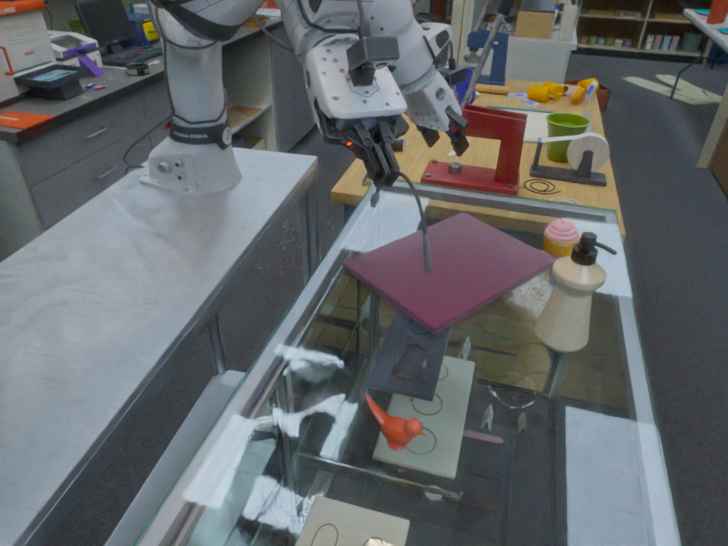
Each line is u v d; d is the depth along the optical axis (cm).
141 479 167.5
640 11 654.9
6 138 161.7
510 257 93.6
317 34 62.9
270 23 306.0
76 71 192.8
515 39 304.3
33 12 182.5
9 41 175.7
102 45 226.2
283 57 331.6
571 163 138.5
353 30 63.4
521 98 198.2
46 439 63.9
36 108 177.9
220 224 106.5
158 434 181.6
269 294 246.9
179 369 206.7
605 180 137.6
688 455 179.3
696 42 620.4
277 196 117.0
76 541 151.1
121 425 69.3
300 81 363.2
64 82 182.0
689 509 163.2
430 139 104.3
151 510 132.4
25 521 55.5
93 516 157.3
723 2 417.8
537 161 140.0
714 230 304.9
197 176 114.9
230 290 96.2
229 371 187.2
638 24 652.7
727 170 343.8
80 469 62.2
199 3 60.4
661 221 312.3
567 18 295.3
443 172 135.6
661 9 649.6
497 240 98.3
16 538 54.1
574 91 191.4
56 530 59.9
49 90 184.4
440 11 685.8
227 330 225.8
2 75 173.9
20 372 72.7
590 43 655.6
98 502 160.9
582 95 191.8
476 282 87.3
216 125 112.2
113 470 169.9
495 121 123.6
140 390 72.1
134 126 213.0
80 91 190.1
